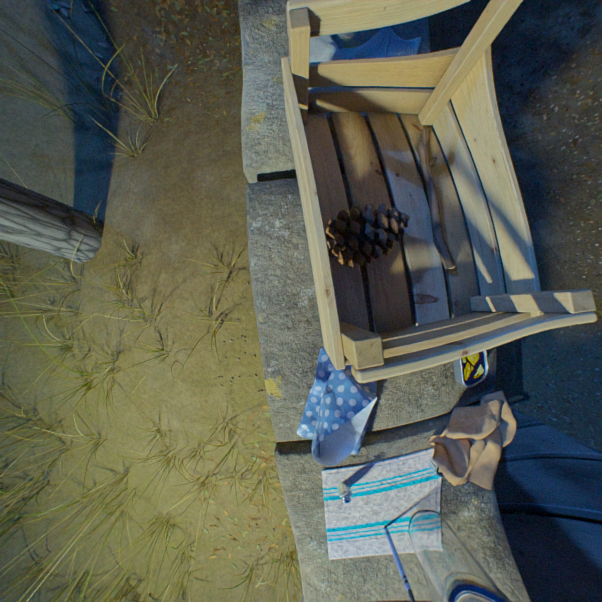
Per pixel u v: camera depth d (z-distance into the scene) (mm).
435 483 358
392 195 376
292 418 370
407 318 364
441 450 324
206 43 1159
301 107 325
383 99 337
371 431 406
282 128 387
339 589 355
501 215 275
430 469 359
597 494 646
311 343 374
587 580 499
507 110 1129
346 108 363
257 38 398
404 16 217
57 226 796
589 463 732
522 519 574
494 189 275
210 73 1149
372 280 366
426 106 339
